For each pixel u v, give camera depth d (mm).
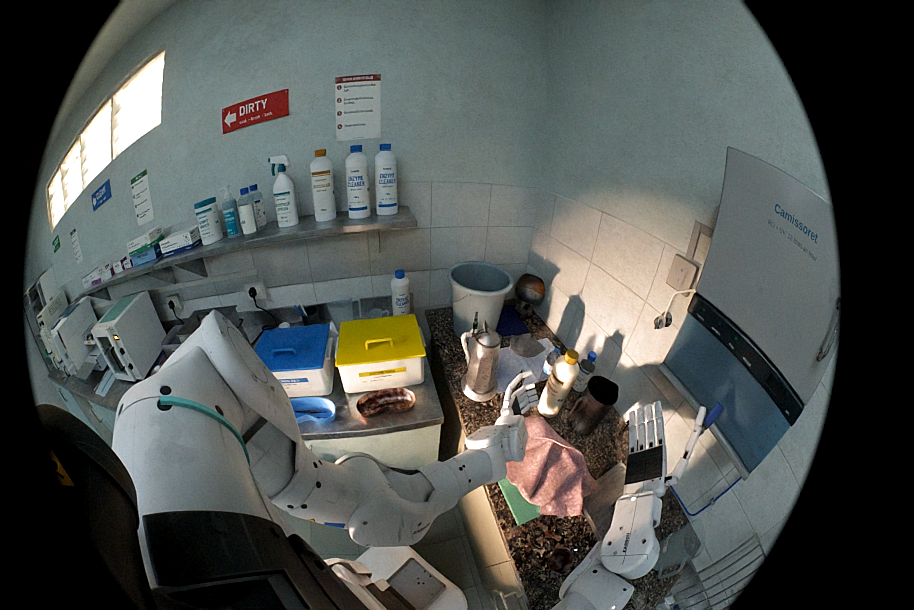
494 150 1003
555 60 762
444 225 1120
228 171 742
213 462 66
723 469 218
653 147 475
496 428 487
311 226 787
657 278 554
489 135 965
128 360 521
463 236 1169
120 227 546
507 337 1107
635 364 651
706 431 324
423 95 828
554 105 877
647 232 577
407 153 934
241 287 990
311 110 748
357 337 861
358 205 821
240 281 975
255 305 1054
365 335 872
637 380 637
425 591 638
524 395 677
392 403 799
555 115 891
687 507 296
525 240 1262
